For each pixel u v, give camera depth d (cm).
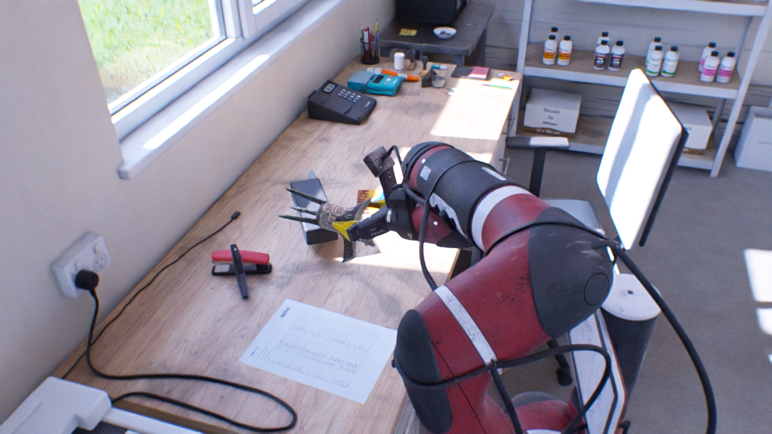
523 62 329.0
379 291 152.7
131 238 152.8
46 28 118.1
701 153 334.6
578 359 95.0
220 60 190.7
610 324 80.1
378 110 232.8
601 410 81.3
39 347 130.1
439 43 294.3
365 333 141.4
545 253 59.7
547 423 91.4
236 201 184.4
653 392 219.6
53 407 103.4
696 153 335.2
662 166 176.7
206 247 166.8
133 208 151.6
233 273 157.2
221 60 191.3
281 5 217.5
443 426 61.3
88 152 134.1
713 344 237.8
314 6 239.8
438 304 60.4
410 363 59.9
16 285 121.7
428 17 316.1
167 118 163.9
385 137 215.9
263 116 207.5
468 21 319.6
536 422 91.7
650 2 295.4
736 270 272.5
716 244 287.3
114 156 142.0
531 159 349.6
